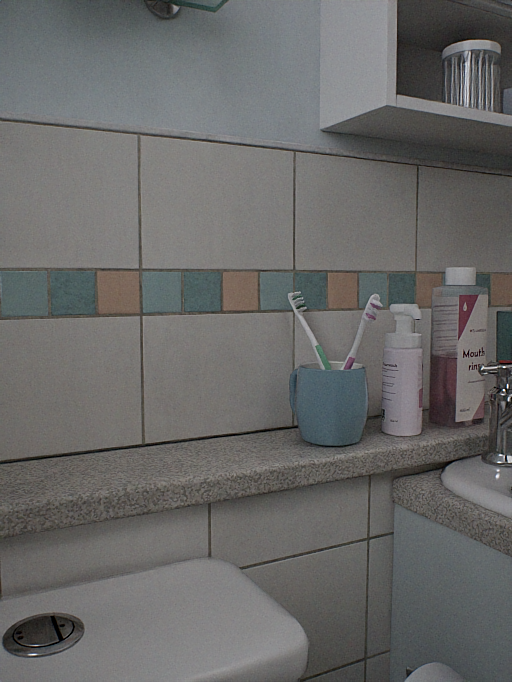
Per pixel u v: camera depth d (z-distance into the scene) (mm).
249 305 778
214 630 482
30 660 441
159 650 455
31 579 560
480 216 946
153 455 688
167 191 719
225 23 742
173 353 738
